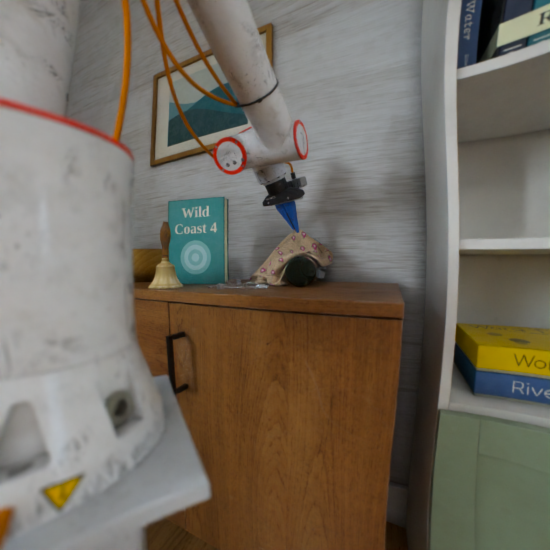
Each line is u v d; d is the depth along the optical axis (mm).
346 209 802
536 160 571
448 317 426
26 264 122
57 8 247
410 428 753
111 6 1205
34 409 122
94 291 147
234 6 309
